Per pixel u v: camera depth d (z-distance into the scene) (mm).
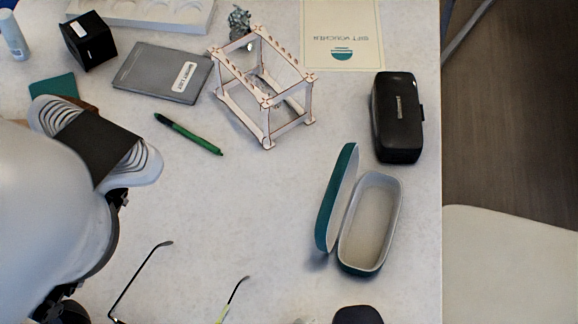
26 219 197
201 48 1092
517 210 1774
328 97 1027
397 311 816
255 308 819
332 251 867
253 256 863
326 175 939
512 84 2048
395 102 962
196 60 1062
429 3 1158
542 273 1173
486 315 1126
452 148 1899
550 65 2097
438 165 949
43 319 442
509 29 2196
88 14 1049
